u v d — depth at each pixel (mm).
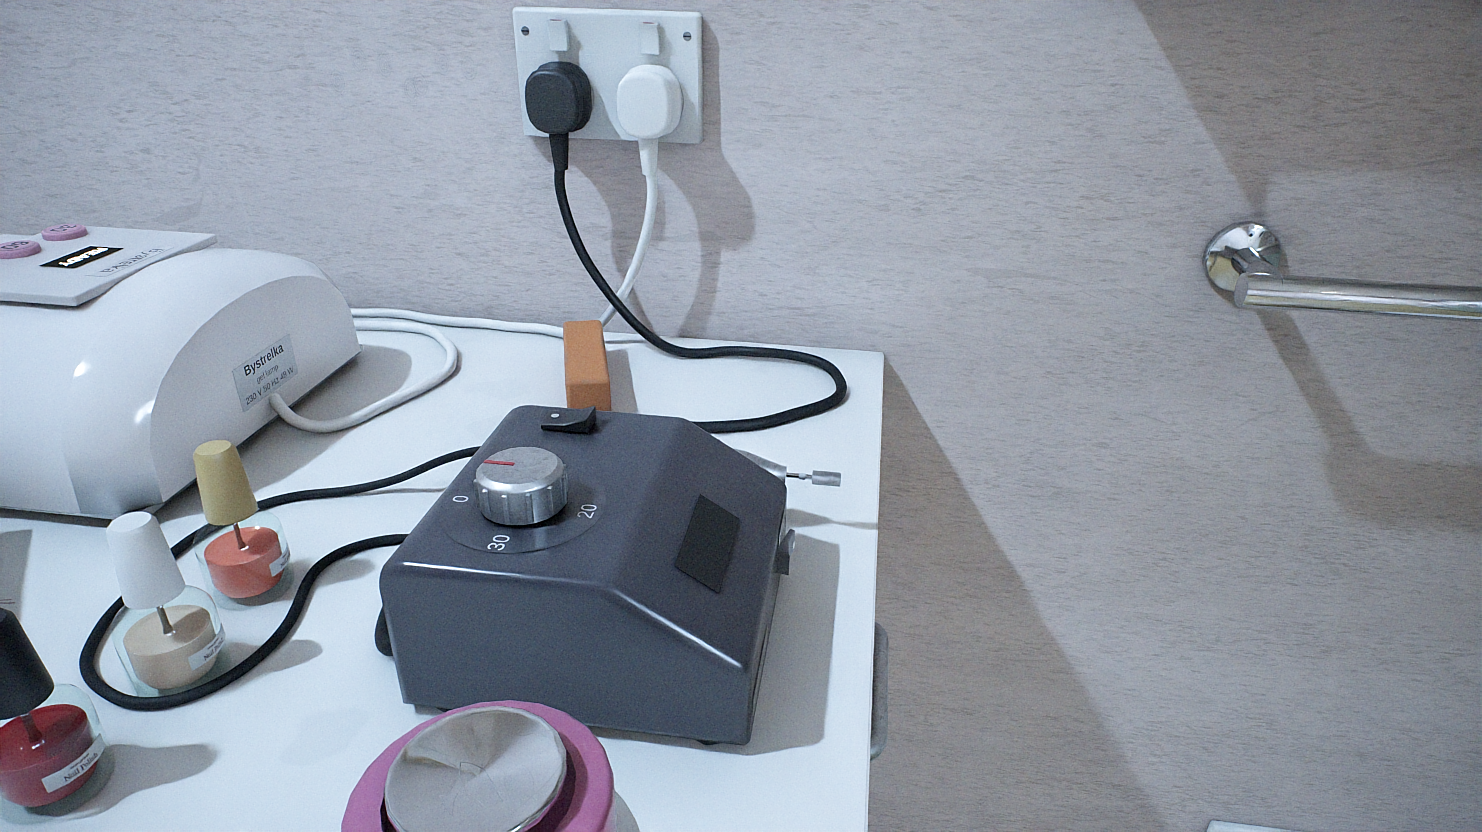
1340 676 695
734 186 590
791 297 619
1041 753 772
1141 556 672
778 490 389
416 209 628
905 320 615
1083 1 515
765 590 334
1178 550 665
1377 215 544
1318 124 526
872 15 533
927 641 735
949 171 567
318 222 643
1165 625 696
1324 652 687
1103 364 610
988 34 529
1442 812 741
